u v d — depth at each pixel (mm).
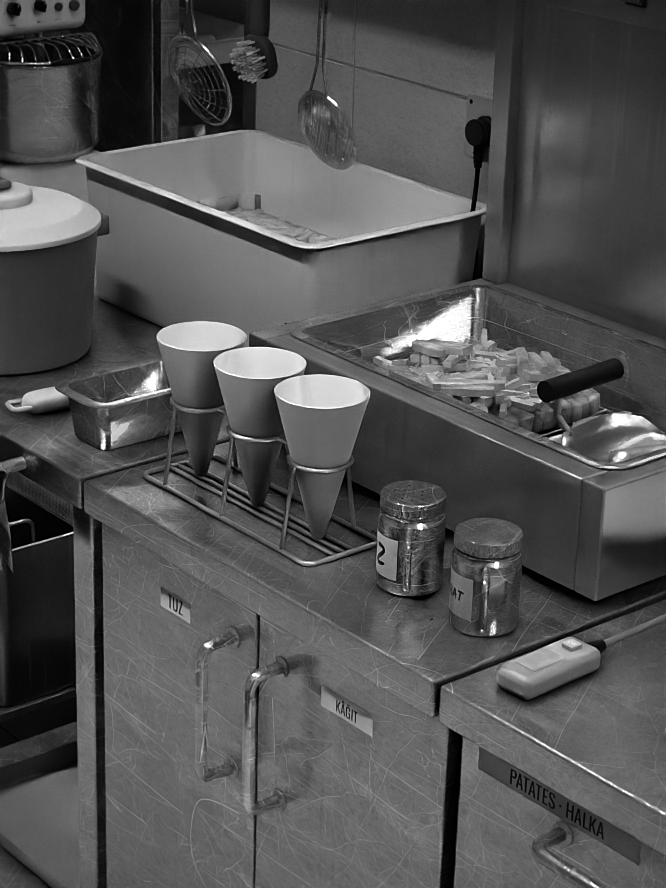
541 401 2389
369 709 2092
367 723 2099
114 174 2845
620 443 2341
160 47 6053
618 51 2435
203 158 3054
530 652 2026
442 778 2025
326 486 2196
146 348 2798
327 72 3008
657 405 2442
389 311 2549
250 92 3154
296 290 2609
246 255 2672
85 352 2759
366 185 2919
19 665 3364
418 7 2830
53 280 2653
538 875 1955
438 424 2230
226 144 3074
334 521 2297
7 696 3371
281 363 2297
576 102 2505
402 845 2099
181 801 2413
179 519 2289
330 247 2587
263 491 2302
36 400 2544
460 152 2829
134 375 2543
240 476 2405
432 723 2018
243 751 2197
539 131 2563
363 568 2188
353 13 2936
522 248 2631
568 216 2557
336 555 2204
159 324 2877
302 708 2183
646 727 1897
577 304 2578
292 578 2161
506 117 2578
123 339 2829
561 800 1906
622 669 1999
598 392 2511
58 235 2636
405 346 2578
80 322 2722
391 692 2019
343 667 2110
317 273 2590
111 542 2408
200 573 2234
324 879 2221
